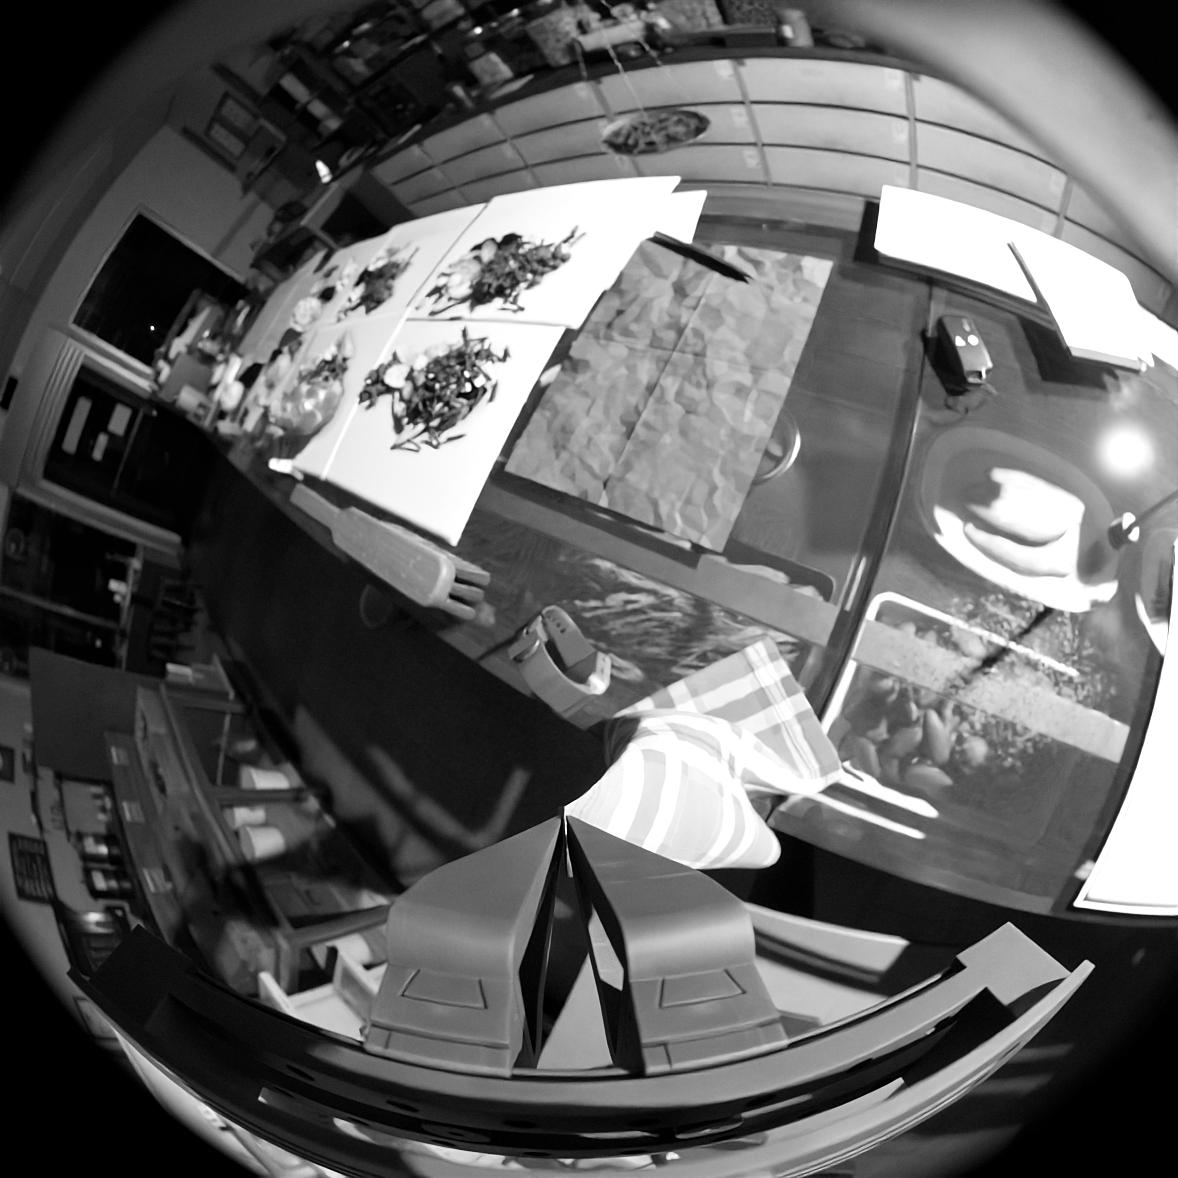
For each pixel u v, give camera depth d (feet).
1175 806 0.330
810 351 1.665
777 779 0.816
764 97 2.668
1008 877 2.308
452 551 1.971
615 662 1.668
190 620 8.896
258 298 4.061
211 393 3.824
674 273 1.328
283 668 6.569
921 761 1.172
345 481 1.715
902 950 0.846
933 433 1.420
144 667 9.020
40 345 3.552
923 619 1.322
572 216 1.644
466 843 4.446
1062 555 1.135
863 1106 0.561
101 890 2.907
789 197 1.252
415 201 6.138
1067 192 1.569
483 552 1.935
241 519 8.815
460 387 1.477
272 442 2.199
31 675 2.244
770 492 2.376
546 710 4.512
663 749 0.599
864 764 1.231
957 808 1.119
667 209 1.443
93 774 3.228
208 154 5.725
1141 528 1.353
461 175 5.171
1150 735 0.460
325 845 4.793
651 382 1.242
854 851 3.033
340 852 4.656
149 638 7.666
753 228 1.341
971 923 2.304
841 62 1.878
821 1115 0.608
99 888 2.882
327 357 2.072
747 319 1.179
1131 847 0.385
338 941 3.839
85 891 2.588
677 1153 0.408
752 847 0.718
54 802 3.560
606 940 0.262
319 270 2.997
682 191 1.450
